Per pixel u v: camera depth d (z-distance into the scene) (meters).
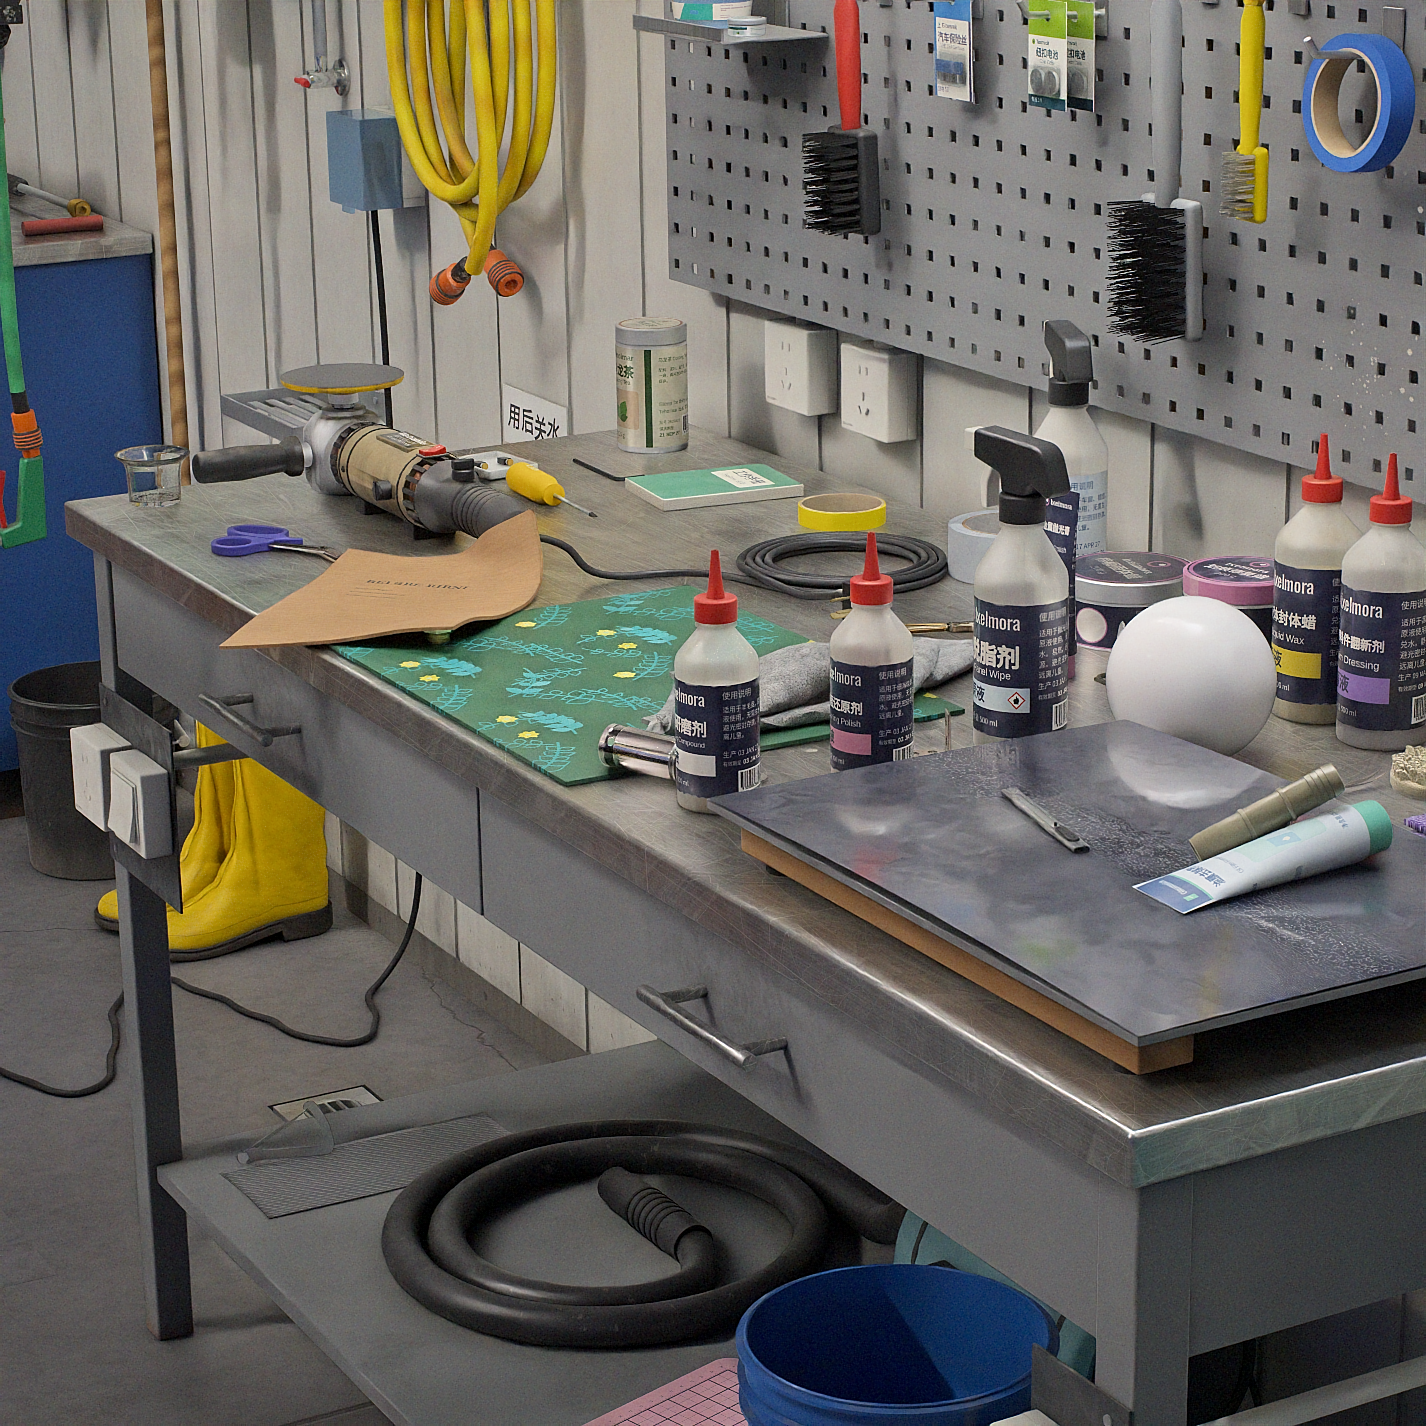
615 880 2.507
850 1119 2.252
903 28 3.194
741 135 3.489
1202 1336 2.019
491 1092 3.766
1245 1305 2.030
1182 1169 1.945
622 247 3.859
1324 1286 2.058
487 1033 4.457
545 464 3.553
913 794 2.352
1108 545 3.117
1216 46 2.791
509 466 3.533
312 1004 4.563
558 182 3.973
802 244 3.416
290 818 4.746
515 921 2.676
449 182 4.044
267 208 4.769
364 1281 3.330
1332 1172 2.038
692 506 3.357
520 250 4.089
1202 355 2.871
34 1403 3.523
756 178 3.476
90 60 5.313
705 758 2.450
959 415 3.302
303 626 2.953
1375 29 2.618
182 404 5.091
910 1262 3.037
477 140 4.146
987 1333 2.721
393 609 3.001
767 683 2.653
